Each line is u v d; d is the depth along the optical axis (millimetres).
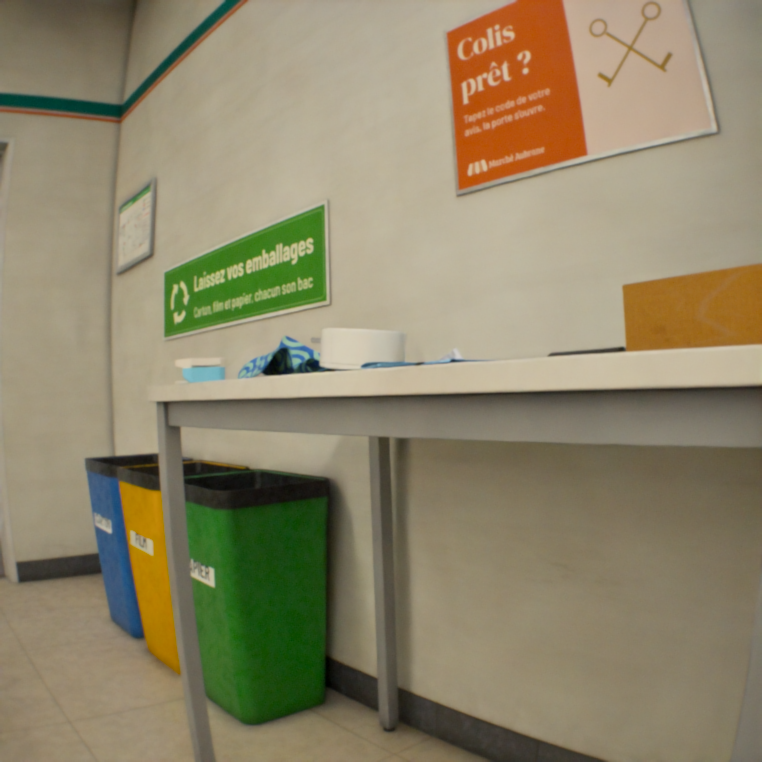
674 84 980
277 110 1923
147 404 2729
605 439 530
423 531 1503
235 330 2121
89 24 2919
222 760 1358
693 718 986
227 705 1607
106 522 2202
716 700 955
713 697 960
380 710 1530
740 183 919
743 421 437
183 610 1187
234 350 2128
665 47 980
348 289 1679
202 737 1191
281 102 1906
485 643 1366
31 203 2805
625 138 1069
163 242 2579
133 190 2878
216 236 2218
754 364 409
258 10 2028
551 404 571
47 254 2873
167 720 1547
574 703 1187
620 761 1095
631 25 1025
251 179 2038
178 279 2445
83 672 1809
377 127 1577
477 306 1365
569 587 1206
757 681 408
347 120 1666
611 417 526
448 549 1446
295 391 825
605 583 1145
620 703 1107
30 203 2801
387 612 1513
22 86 2715
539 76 1197
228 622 1532
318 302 1765
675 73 974
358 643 1697
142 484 1861
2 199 2710
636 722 1076
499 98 1278
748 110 887
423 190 1468
